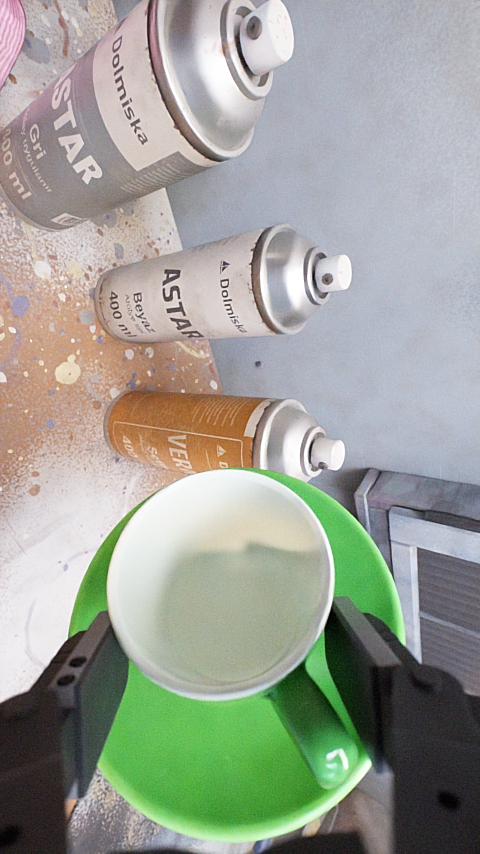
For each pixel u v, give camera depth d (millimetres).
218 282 235
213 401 277
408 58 228
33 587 303
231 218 345
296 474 240
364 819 820
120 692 103
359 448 391
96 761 83
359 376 350
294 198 305
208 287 241
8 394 275
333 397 378
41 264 283
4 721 66
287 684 92
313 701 88
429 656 455
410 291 290
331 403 383
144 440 303
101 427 336
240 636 138
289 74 266
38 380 290
